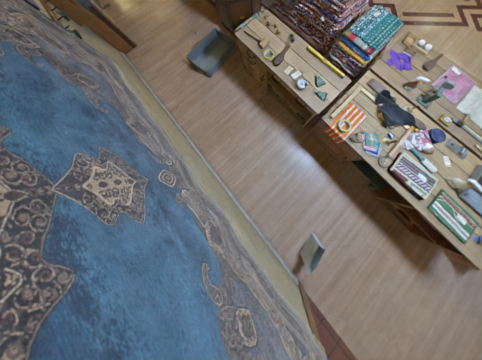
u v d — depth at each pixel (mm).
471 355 1840
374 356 1844
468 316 1935
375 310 1957
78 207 576
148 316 496
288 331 1057
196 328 611
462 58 2938
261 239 2049
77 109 905
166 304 562
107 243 574
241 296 939
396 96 1882
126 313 460
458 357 1836
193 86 2822
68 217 533
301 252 2107
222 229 1252
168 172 1218
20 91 696
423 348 1860
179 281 661
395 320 1930
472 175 1610
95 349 375
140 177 935
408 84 1857
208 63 2937
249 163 2451
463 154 1640
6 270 369
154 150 1296
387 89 1871
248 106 2709
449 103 1873
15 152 528
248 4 2500
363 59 2273
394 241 2155
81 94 1020
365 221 2223
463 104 1864
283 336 993
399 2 3323
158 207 918
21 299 356
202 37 3114
